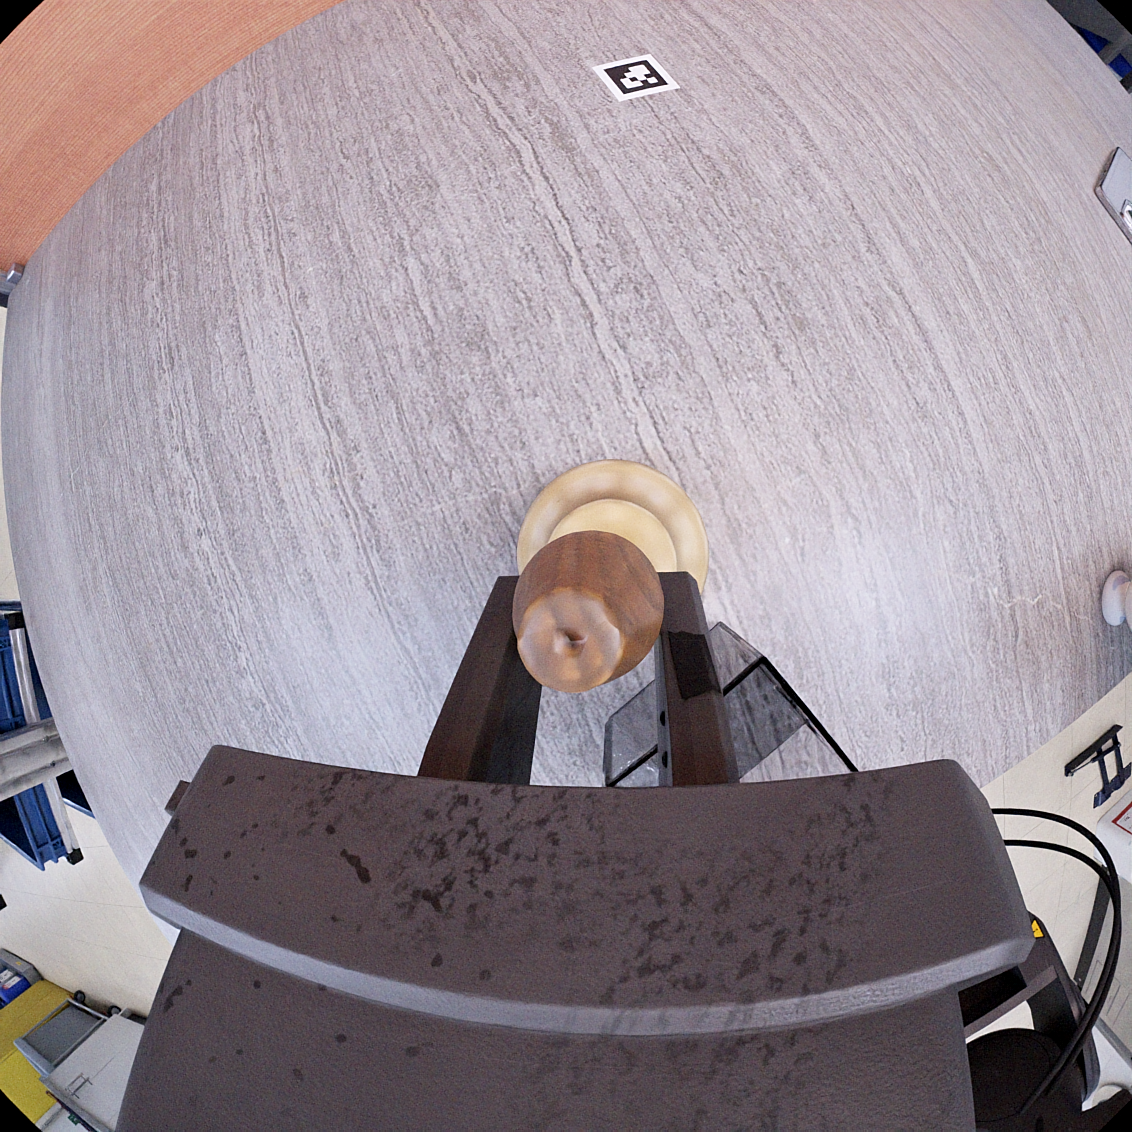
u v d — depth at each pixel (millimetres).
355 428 256
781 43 214
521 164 239
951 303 221
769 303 233
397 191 246
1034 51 174
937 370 226
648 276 238
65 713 299
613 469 204
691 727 66
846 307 229
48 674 299
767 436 238
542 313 244
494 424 249
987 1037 174
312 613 265
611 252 238
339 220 250
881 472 233
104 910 1308
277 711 271
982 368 222
